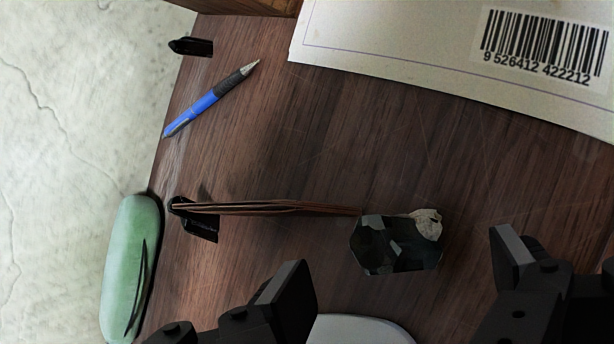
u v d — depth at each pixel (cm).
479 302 18.2
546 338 6.3
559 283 8.3
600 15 13.9
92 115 35.2
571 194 15.5
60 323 40.7
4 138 30.5
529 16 16.3
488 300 17.9
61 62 31.3
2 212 32.7
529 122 16.9
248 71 29.9
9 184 32.3
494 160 18.0
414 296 20.6
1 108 29.4
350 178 23.8
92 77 33.8
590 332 8.4
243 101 31.0
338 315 23.2
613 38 13.6
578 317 8.5
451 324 19.1
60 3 29.0
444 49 19.4
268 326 9.1
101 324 40.0
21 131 31.3
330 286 24.4
